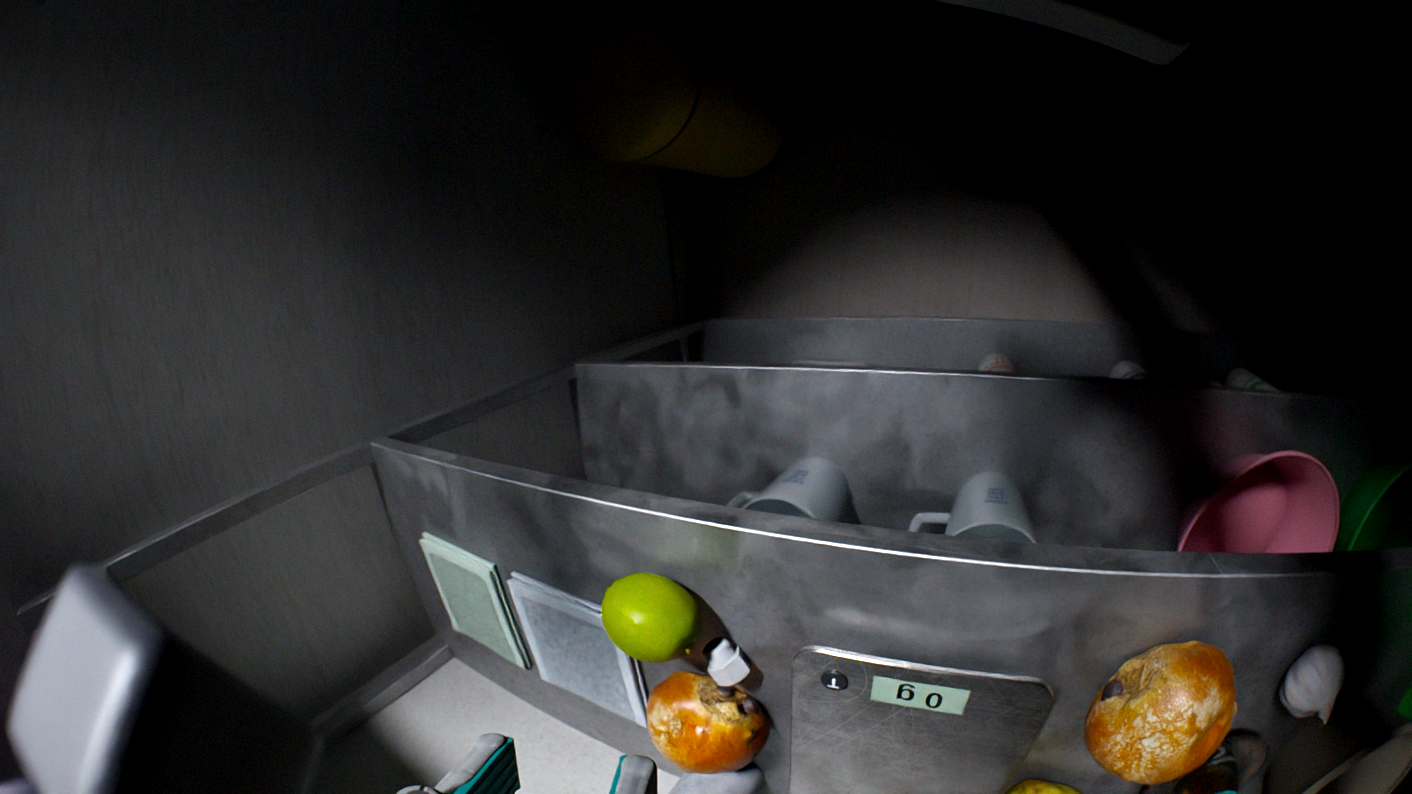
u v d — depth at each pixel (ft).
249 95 1.241
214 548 1.331
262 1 1.110
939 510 2.081
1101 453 1.638
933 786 0.882
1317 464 0.864
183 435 1.236
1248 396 1.207
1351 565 0.336
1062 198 2.765
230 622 1.348
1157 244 2.471
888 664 0.846
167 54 0.834
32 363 0.621
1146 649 0.618
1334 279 1.552
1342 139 1.095
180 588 1.169
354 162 1.774
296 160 1.524
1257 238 1.954
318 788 1.249
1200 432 1.370
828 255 3.795
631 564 1.185
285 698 1.508
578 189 3.102
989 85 2.002
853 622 0.925
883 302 3.699
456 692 1.912
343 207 1.775
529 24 2.488
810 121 3.489
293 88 1.410
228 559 1.383
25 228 0.501
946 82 2.775
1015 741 0.746
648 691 1.353
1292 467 1.032
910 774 0.904
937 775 0.867
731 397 2.435
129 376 1.018
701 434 2.589
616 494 1.194
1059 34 2.304
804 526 0.966
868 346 3.549
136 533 1.025
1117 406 1.558
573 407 2.989
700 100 2.453
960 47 2.622
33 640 0.485
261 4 1.113
